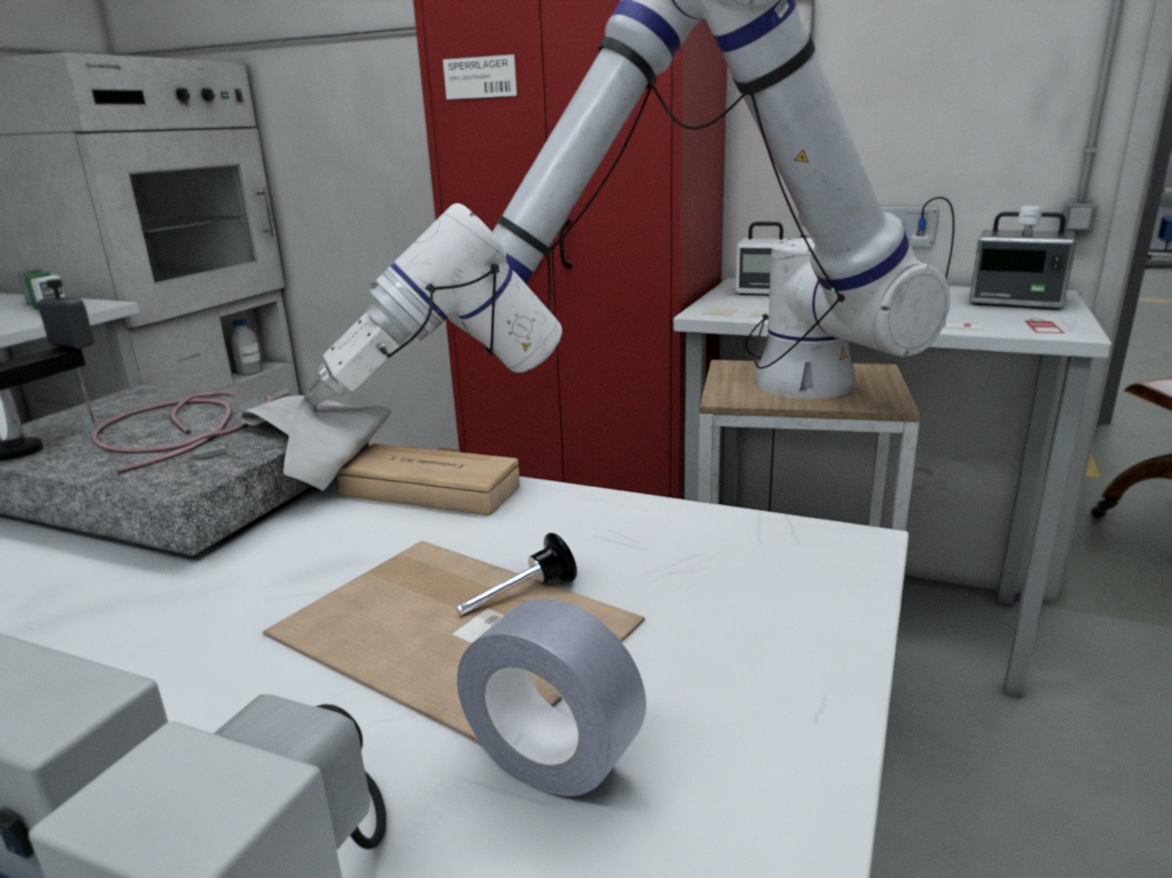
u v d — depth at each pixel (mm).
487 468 1028
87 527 956
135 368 2422
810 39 1156
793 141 1214
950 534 2429
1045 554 1843
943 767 1789
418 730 645
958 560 2448
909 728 1905
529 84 1994
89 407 1125
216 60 2816
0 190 2481
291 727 432
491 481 991
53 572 901
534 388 2305
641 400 2189
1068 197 2009
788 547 896
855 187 1262
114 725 467
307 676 714
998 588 2386
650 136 1928
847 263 1323
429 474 1017
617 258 2070
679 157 1920
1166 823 1631
